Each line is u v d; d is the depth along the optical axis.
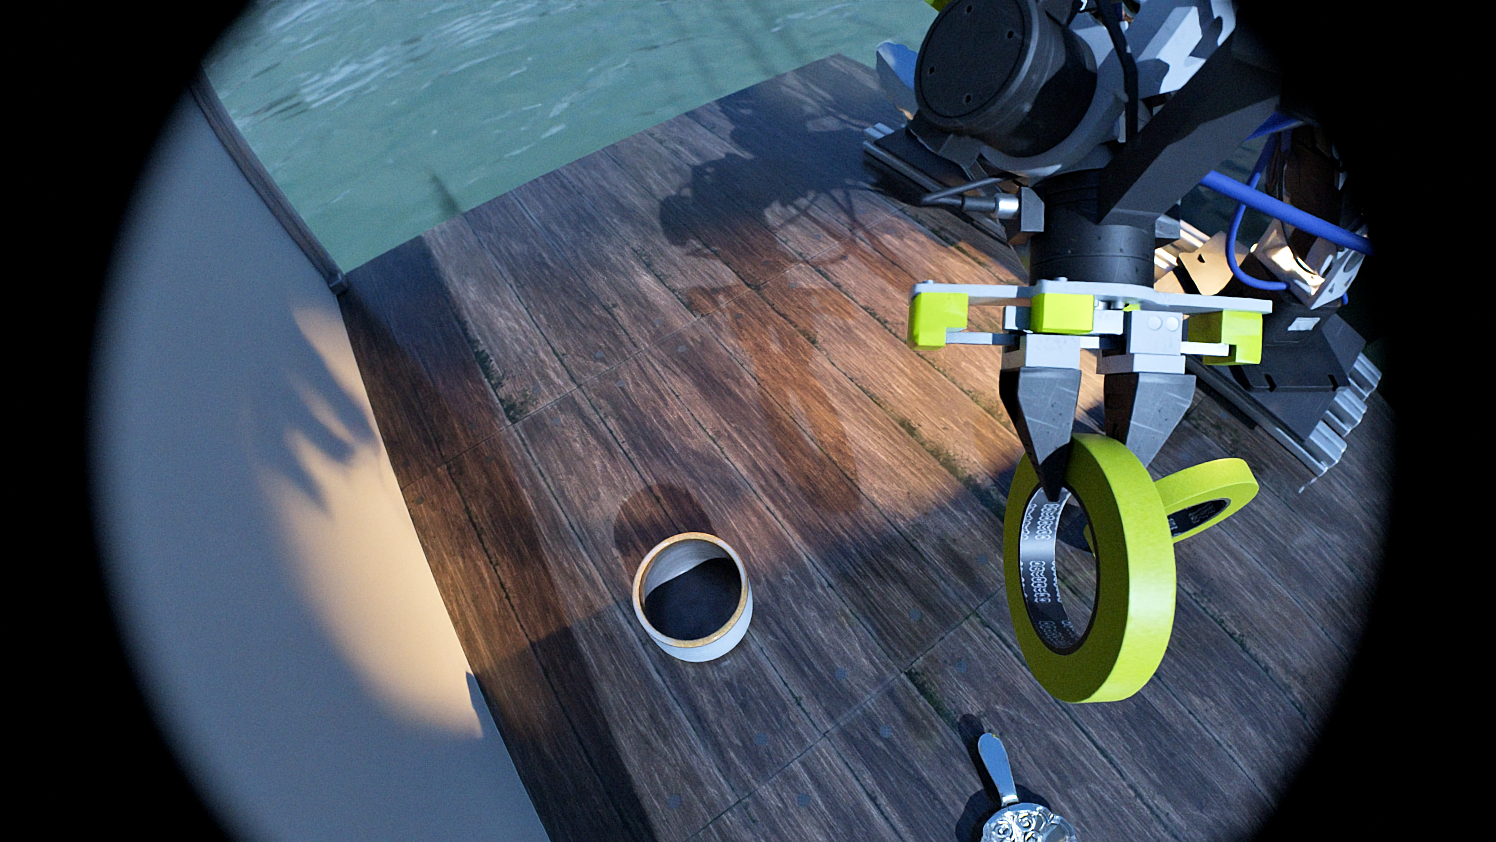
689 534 0.409
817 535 0.475
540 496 0.516
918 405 0.537
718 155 0.788
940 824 0.356
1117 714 0.380
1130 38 0.185
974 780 0.369
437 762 0.302
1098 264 0.226
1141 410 0.230
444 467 0.542
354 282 0.711
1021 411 0.242
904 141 0.713
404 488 0.532
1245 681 0.379
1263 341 0.485
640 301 0.642
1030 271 0.258
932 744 0.384
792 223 0.694
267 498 0.294
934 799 0.365
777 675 0.418
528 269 0.689
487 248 0.719
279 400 0.378
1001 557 0.452
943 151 0.217
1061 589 0.434
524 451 0.544
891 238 0.666
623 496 0.509
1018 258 0.432
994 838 0.344
